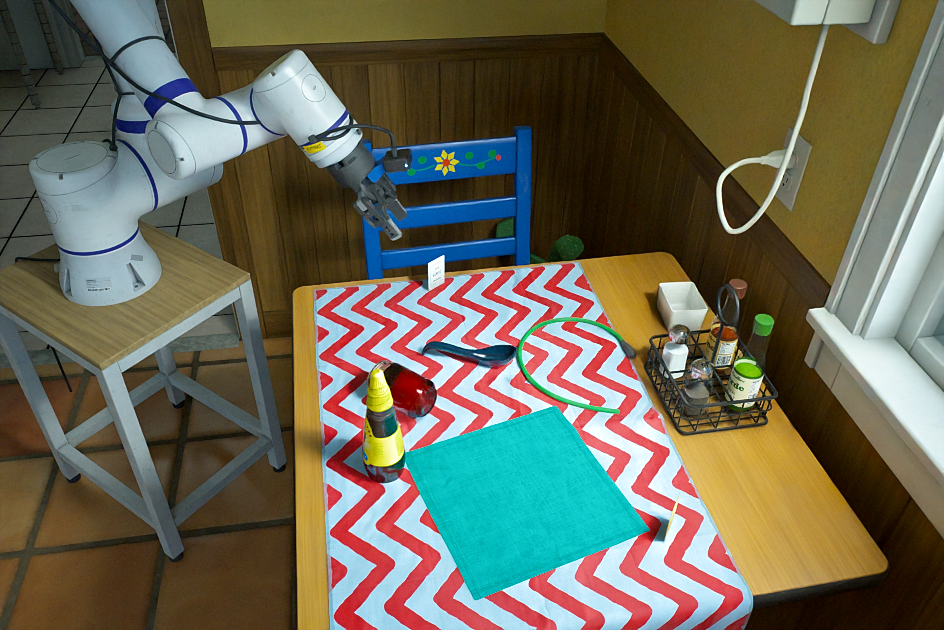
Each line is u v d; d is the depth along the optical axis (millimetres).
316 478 1094
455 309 1405
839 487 1181
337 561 988
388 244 2359
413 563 987
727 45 1409
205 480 2036
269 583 1801
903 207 975
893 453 1036
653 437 1166
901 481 1025
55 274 1667
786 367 1301
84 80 4167
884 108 1012
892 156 982
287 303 2432
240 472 1916
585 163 2299
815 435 1233
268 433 1964
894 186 988
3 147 3528
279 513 1959
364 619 925
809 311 1148
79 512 1951
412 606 940
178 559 1839
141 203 1558
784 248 1268
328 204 2242
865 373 1037
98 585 1789
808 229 1207
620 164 2018
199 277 1667
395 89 2065
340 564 984
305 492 1074
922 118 930
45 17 4038
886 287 1036
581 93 2159
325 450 1134
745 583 971
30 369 1791
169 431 2172
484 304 1419
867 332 1084
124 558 1847
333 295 1433
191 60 1929
